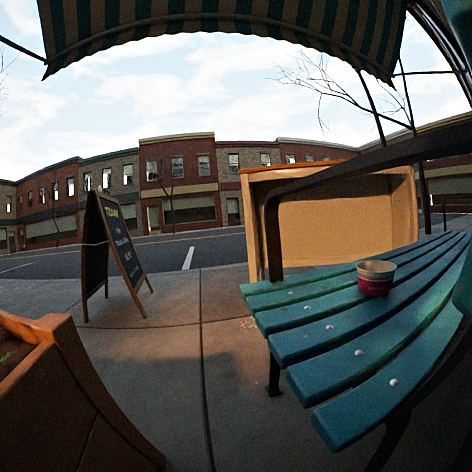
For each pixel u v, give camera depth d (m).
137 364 0.645
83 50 0.578
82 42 0.506
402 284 0.286
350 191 1.228
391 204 1.135
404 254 0.453
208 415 0.411
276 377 0.477
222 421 0.383
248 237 1.154
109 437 0.122
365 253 1.241
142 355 0.714
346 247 1.279
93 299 1.375
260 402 0.452
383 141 2.260
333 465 0.141
